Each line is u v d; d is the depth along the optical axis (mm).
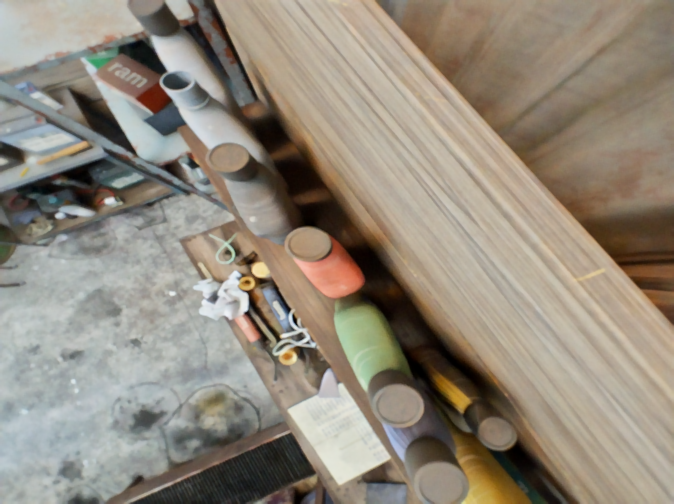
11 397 1759
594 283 90
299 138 377
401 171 154
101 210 1844
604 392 113
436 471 163
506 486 224
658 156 177
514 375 200
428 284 256
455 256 161
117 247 1963
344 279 250
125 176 1752
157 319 1859
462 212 123
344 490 923
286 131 446
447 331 307
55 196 1797
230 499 1419
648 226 206
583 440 163
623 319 87
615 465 146
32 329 1846
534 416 219
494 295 147
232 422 1730
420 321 399
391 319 400
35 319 1860
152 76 638
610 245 242
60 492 1651
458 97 104
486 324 186
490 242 118
